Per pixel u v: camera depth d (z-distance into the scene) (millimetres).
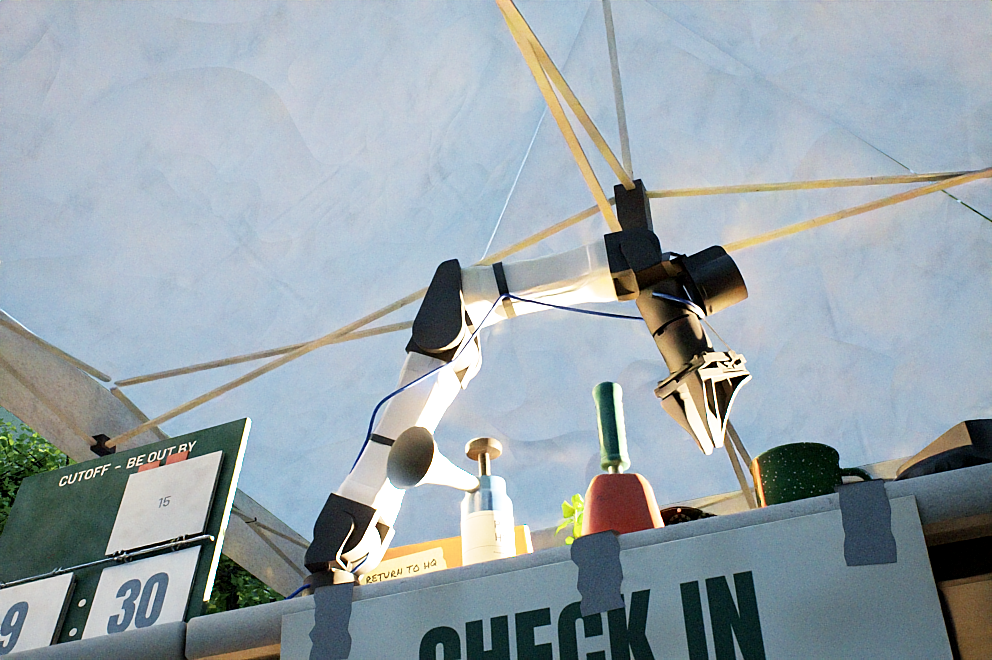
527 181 3943
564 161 3886
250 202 3402
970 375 4048
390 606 1268
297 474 4279
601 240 1591
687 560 1184
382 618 1264
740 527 1186
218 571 21550
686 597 1167
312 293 3739
